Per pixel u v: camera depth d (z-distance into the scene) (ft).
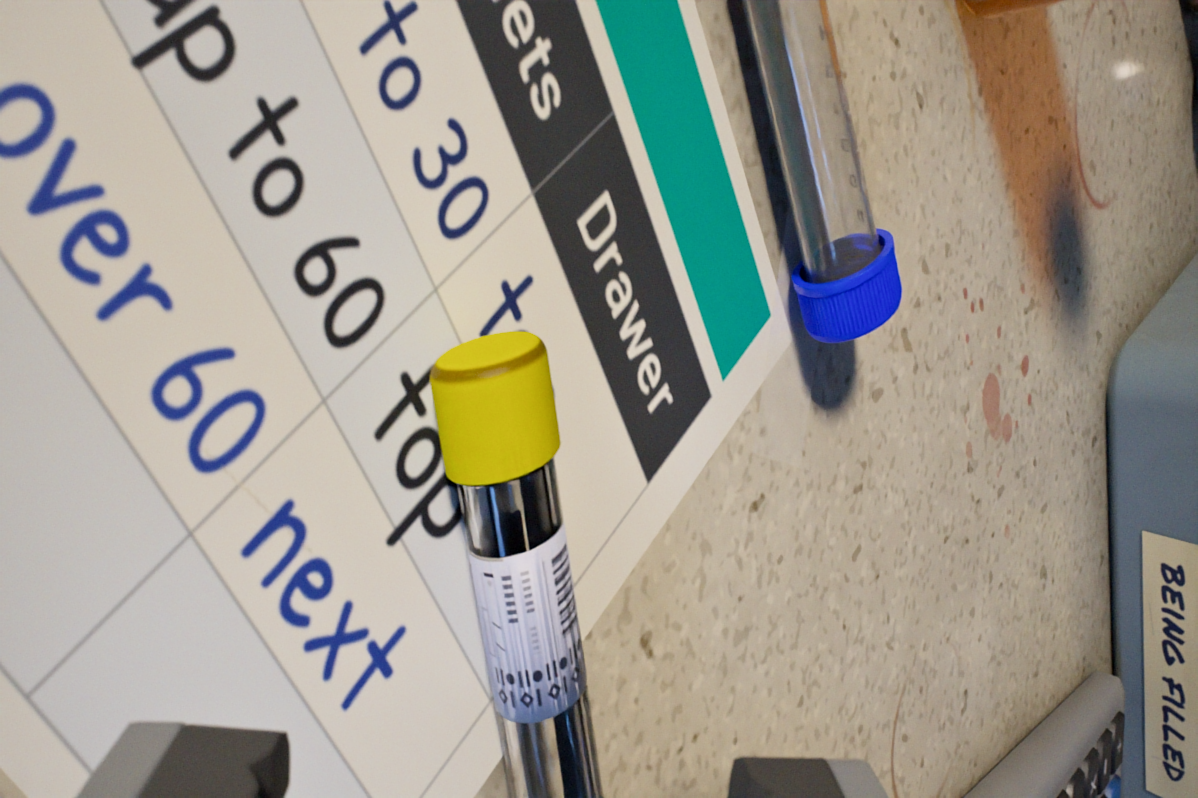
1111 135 1.069
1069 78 0.969
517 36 0.466
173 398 0.364
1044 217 0.953
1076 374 1.053
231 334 0.378
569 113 0.494
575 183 0.501
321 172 0.399
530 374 0.413
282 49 0.383
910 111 0.746
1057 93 0.950
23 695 0.336
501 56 0.460
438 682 0.464
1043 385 0.988
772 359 0.636
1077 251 1.025
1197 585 1.085
